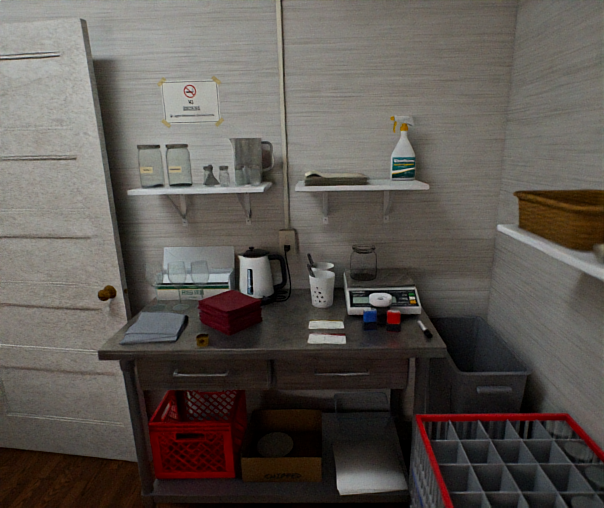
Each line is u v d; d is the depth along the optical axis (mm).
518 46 1606
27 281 1851
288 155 1780
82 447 2066
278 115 1736
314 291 1746
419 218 1844
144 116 1747
